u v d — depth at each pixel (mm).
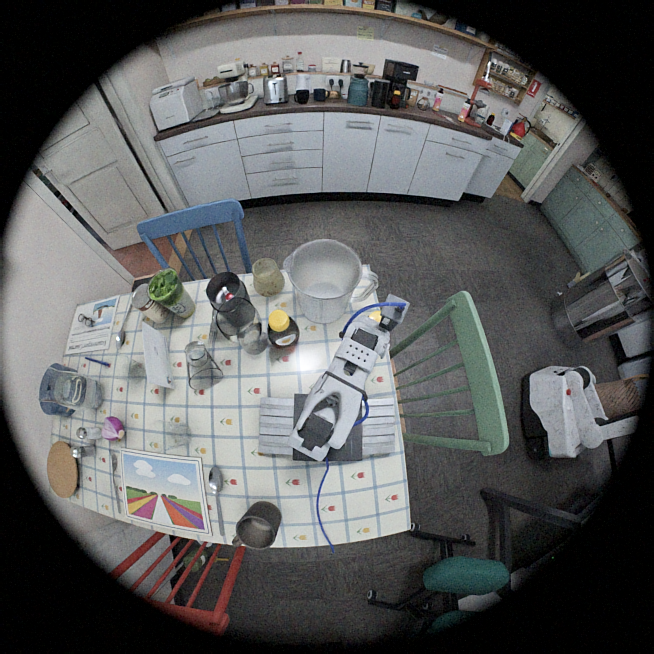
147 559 500
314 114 1079
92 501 333
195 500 387
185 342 555
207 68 914
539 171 1835
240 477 427
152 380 414
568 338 1304
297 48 902
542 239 1940
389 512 398
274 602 675
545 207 2133
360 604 678
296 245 1650
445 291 1525
